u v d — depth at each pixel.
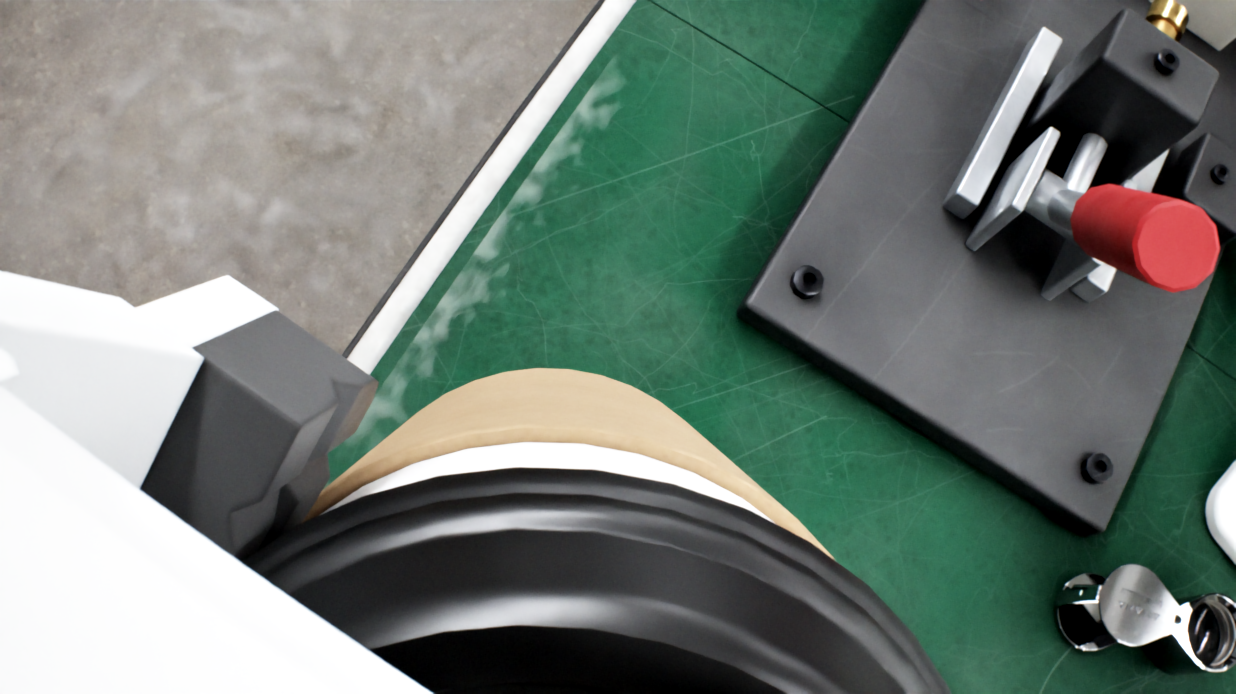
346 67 1.255
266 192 1.209
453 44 1.278
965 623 0.374
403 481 0.102
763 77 0.411
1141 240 0.260
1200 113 0.348
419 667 0.079
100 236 1.173
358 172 1.228
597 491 0.089
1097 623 0.378
